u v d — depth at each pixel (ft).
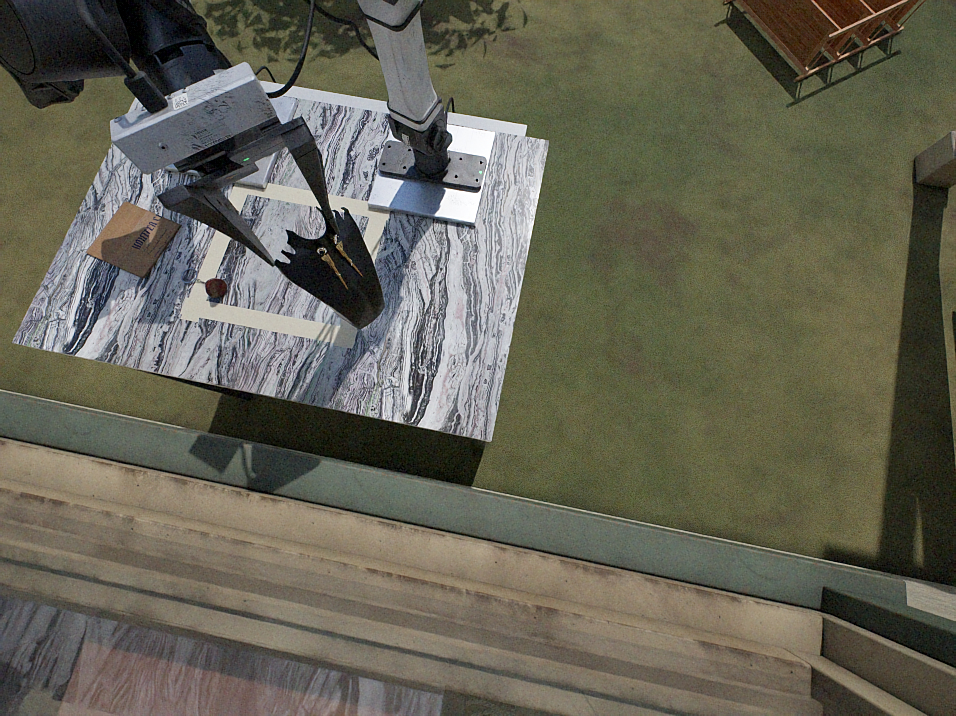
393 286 2.482
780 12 5.615
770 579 1.676
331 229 1.384
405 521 1.732
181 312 2.438
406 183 2.614
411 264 2.519
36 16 0.764
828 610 1.623
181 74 0.971
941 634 1.235
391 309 2.446
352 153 2.717
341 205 2.619
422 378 2.342
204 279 2.491
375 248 2.544
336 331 2.411
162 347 2.386
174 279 2.492
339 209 2.612
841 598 1.578
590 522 1.729
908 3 5.659
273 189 2.647
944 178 5.179
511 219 2.597
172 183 2.658
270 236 2.565
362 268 1.494
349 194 2.640
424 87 1.980
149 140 0.819
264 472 1.777
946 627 1.256
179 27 0.956
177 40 0.956
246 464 1.785
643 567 1.687
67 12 0.799
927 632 1.272
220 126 0.857
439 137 2.253
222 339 2.398
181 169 0.985
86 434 1.816
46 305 2.449
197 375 2.345
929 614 1.461
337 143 2.736
